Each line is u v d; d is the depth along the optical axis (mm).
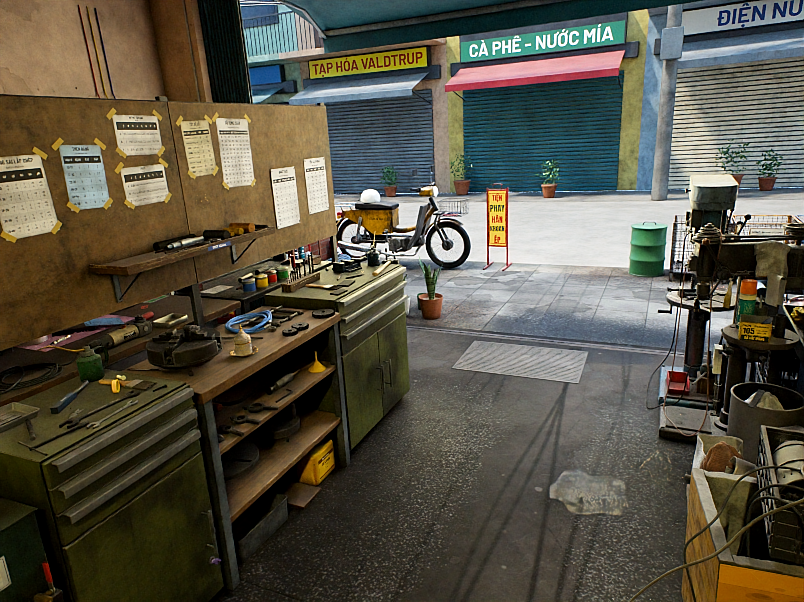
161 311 2677
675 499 2491
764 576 1388
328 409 2894
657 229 5762
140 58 4847
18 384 1923
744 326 2530
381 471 2808
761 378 3237
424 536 2347
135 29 4789
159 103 2214
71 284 1940
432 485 2675
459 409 3376
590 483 2627
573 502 2504
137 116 2128
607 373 3742
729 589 1424
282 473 2377
